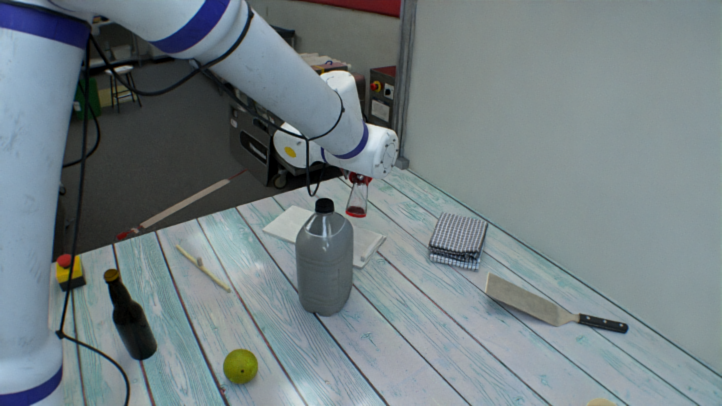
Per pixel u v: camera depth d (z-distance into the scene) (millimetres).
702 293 794
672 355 834
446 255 1118
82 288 954
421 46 1357
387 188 1465
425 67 1371
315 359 835
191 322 897
